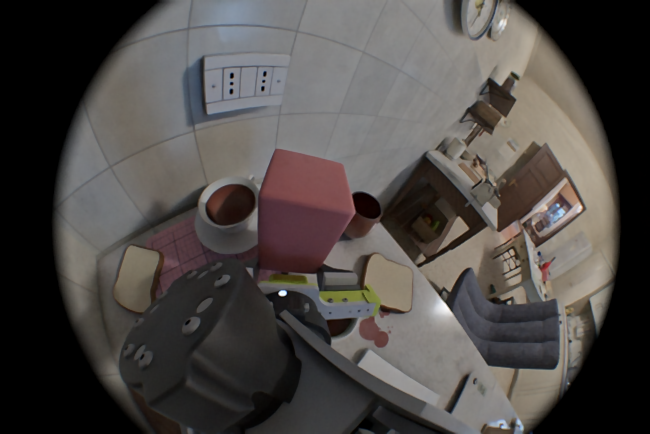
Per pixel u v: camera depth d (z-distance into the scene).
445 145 1.152
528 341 0.548
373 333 0.253
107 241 0.135
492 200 0.780
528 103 1.376
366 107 0.376
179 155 0.186
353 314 0.158
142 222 0.194
